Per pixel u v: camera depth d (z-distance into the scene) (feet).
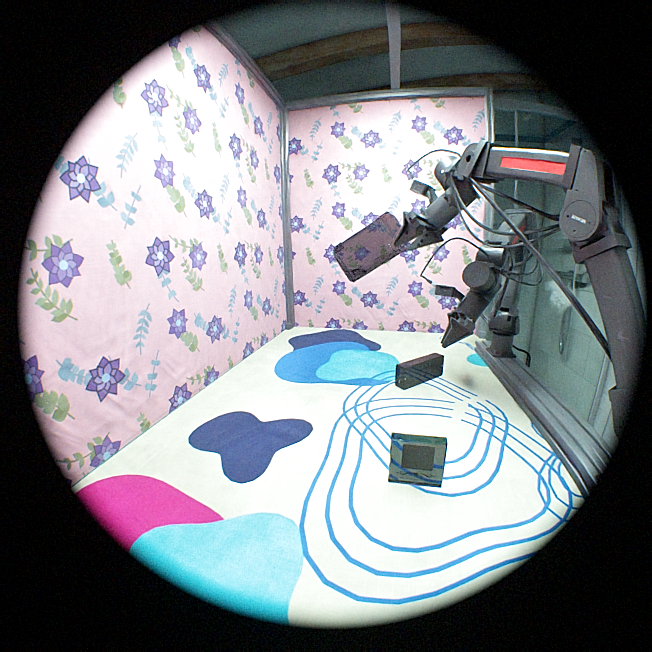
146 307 1.708
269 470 1.401
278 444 1.611
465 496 1.192
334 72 4.929
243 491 1.255
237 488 1.272
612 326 0.950
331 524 1.086
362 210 3.745
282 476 1.361
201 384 2.283
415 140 3.419
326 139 3.645
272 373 2.608
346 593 0.797
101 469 1.295
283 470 1.403
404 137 3.439
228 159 2.526
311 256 4.024
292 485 1.302
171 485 1.258
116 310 1.488
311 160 3.745
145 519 1.039
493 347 2.624
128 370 1.573
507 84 5.096
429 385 2.326
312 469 1.412
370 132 3.512
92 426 1.315
